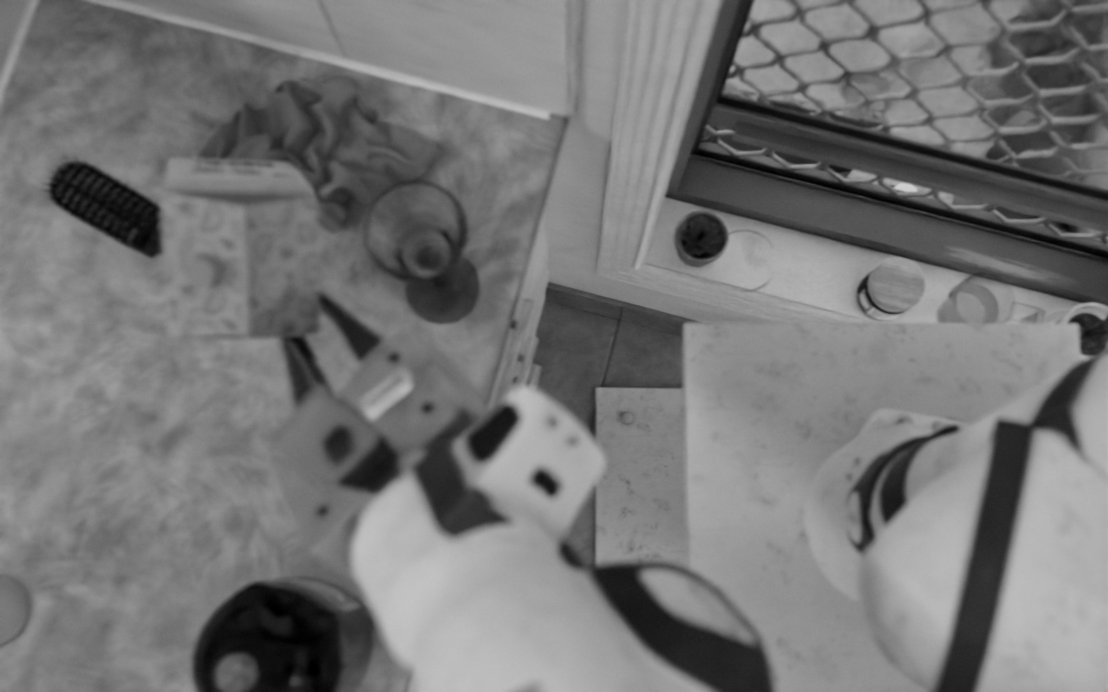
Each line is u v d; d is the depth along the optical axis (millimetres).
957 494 551
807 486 911
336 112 952
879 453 828
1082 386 568
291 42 974
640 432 1688
